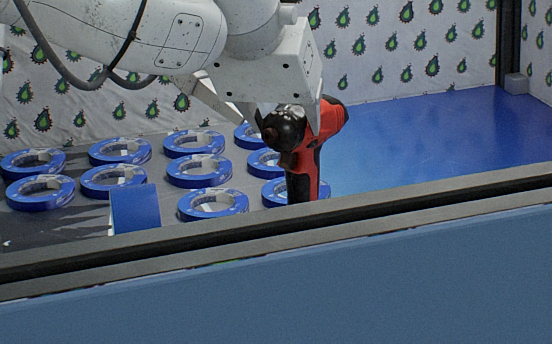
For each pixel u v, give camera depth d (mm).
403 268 425
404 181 1920
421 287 431
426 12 2293
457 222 432
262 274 407
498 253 437
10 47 2048
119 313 394
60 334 389
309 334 421
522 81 2320
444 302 436
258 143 2075
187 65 963
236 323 410
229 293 405
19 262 414
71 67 2094
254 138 2093
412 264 426
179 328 403
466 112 2236
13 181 1985
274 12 1067
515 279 444
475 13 2329
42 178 1947
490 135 2111
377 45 2280
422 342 438
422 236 424
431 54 2325
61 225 1804
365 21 2256
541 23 2243
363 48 2272
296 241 421
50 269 414
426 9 2291
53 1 889
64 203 1879
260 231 437
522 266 443
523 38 2324
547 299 452
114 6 896
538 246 442
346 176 1950
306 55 1116
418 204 456
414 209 456
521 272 444
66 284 396
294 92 1136
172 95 2173
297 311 416
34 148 2086
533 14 2270
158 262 409
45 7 890
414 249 425
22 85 2075
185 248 429
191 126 2205
